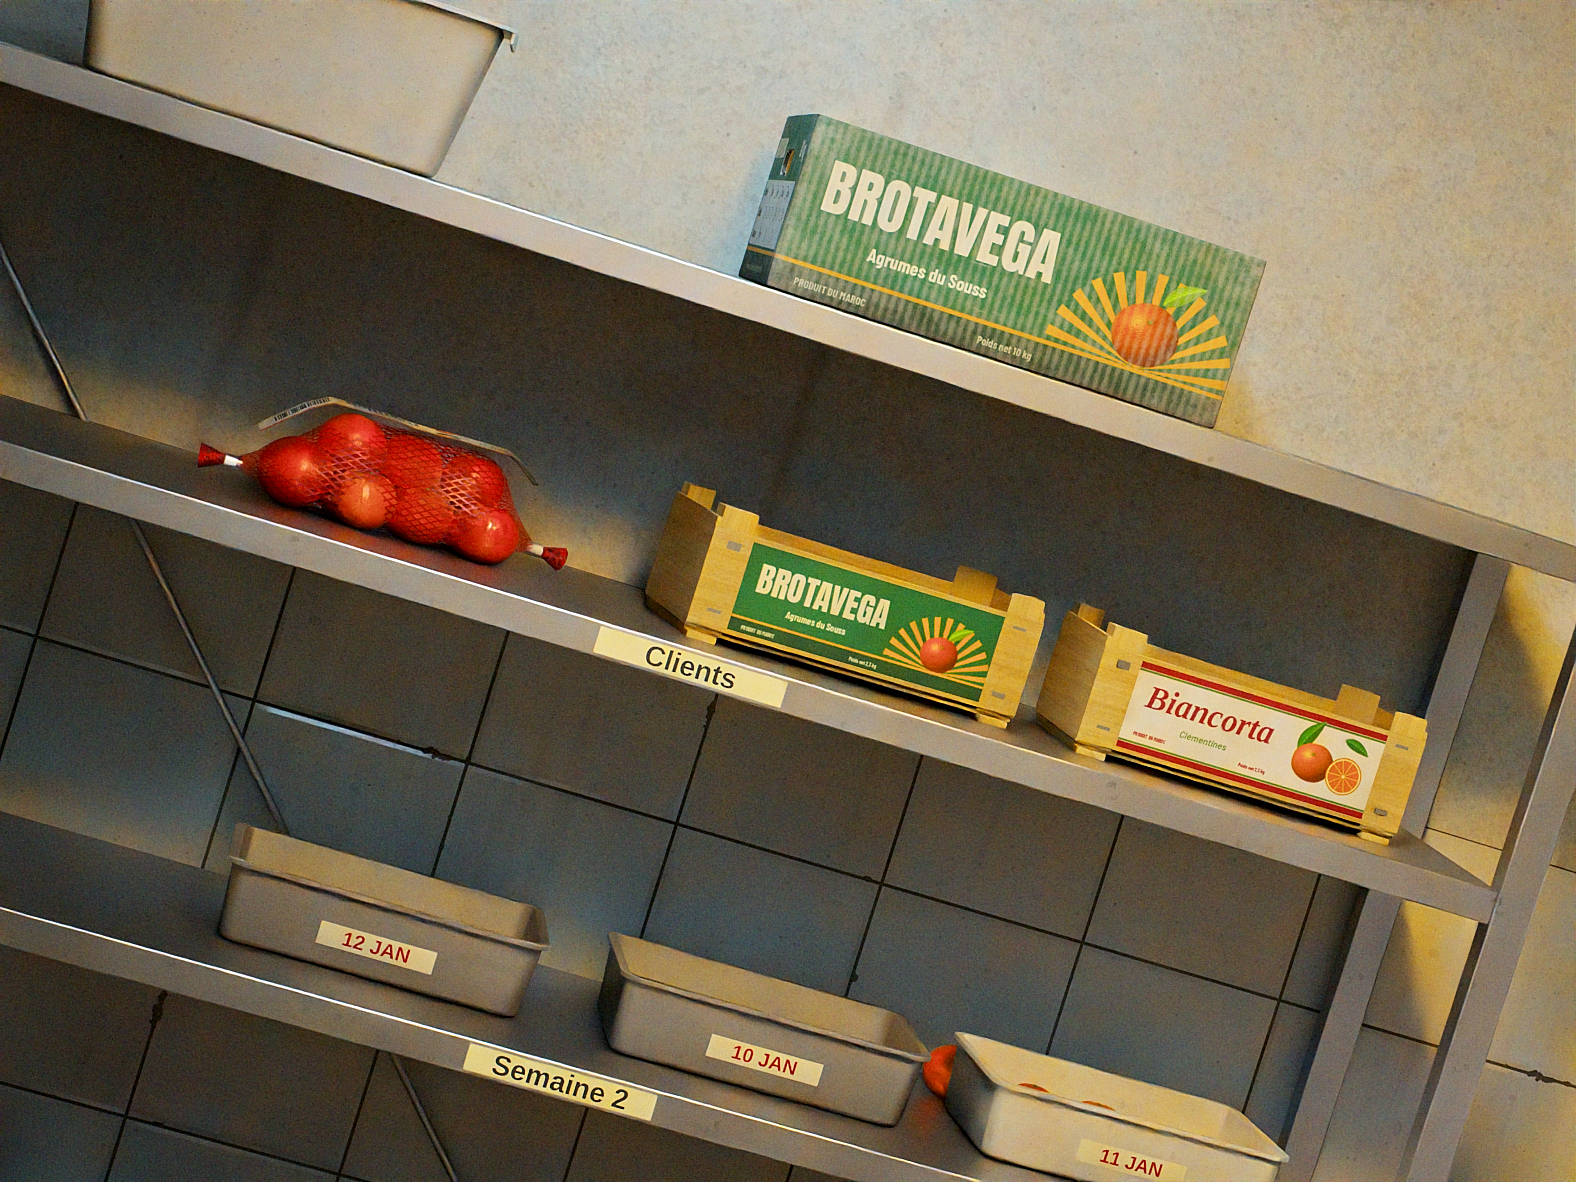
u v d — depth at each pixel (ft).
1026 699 13.607
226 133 11.529
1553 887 13.974
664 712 13.405
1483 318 13.732
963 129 13.375
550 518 13.283
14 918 11.656
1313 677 13.763
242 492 12.254
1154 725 12.502
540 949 12.312
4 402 12.699
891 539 13.476
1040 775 12.110
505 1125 13.459
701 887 13.485
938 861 13.609
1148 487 13.601
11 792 13.083
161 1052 13.247
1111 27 13.422
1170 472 13.608
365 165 11.602
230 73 11.854
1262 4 13.497
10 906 11.694
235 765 13.192
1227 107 13.513
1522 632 13.868
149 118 11.490
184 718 13.149
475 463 12.343
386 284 13.119
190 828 13.189
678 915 13.482
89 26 11.827
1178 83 13.478
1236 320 12.293
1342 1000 13.760
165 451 12.788
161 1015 13.235
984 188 12.125
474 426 13.212
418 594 11.751
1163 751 12.517
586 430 13.273
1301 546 13.709
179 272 13.007
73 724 13.093
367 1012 11.851
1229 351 12.300
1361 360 13.677
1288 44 13.525
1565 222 13.745
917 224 12.104
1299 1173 13.798
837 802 13.532
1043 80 13.403
